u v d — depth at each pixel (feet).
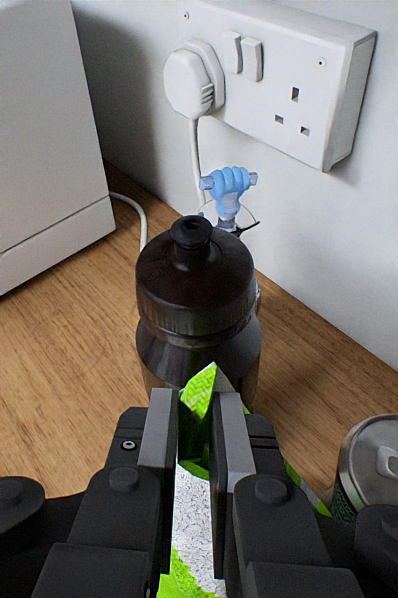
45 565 0.196
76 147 1.542
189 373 0.873
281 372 1.411
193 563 0.541
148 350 0.917
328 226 1.321
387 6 0.911
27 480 0.276
